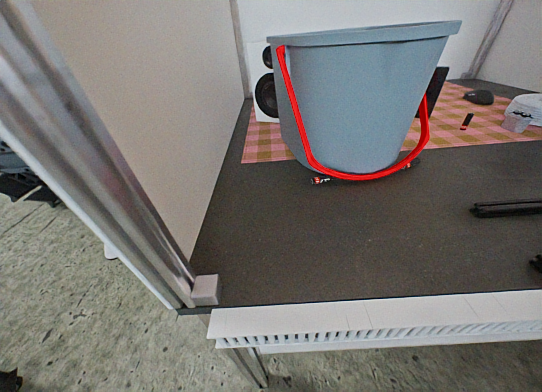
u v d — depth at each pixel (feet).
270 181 1.481
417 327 0.746
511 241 0.950
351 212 1.175
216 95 1.712
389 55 0.918
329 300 0.812
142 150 0.710
